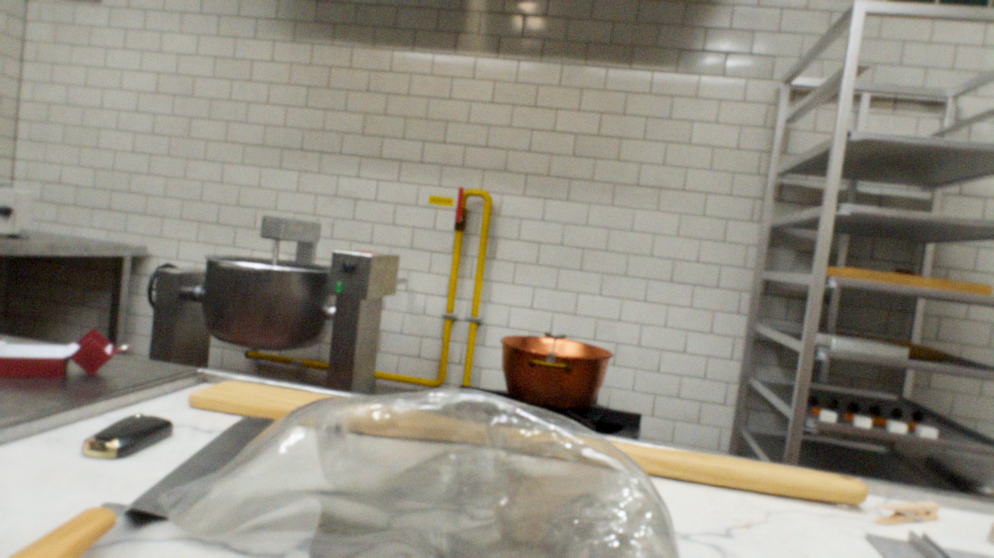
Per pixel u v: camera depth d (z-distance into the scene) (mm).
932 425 1787
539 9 2316
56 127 2638
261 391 644
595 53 2291
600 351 2009
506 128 2349
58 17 2620
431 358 2422
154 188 2578
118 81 2587
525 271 2355
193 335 2130
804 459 1930
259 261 2230
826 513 535
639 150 2278
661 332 2287
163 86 2557
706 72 2234
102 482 425
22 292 2688
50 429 507
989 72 1853
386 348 2448
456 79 2372
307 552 368
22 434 482
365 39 2421
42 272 2670
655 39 2257
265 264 2241
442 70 2379
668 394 2290
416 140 2405
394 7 2400
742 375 2193
